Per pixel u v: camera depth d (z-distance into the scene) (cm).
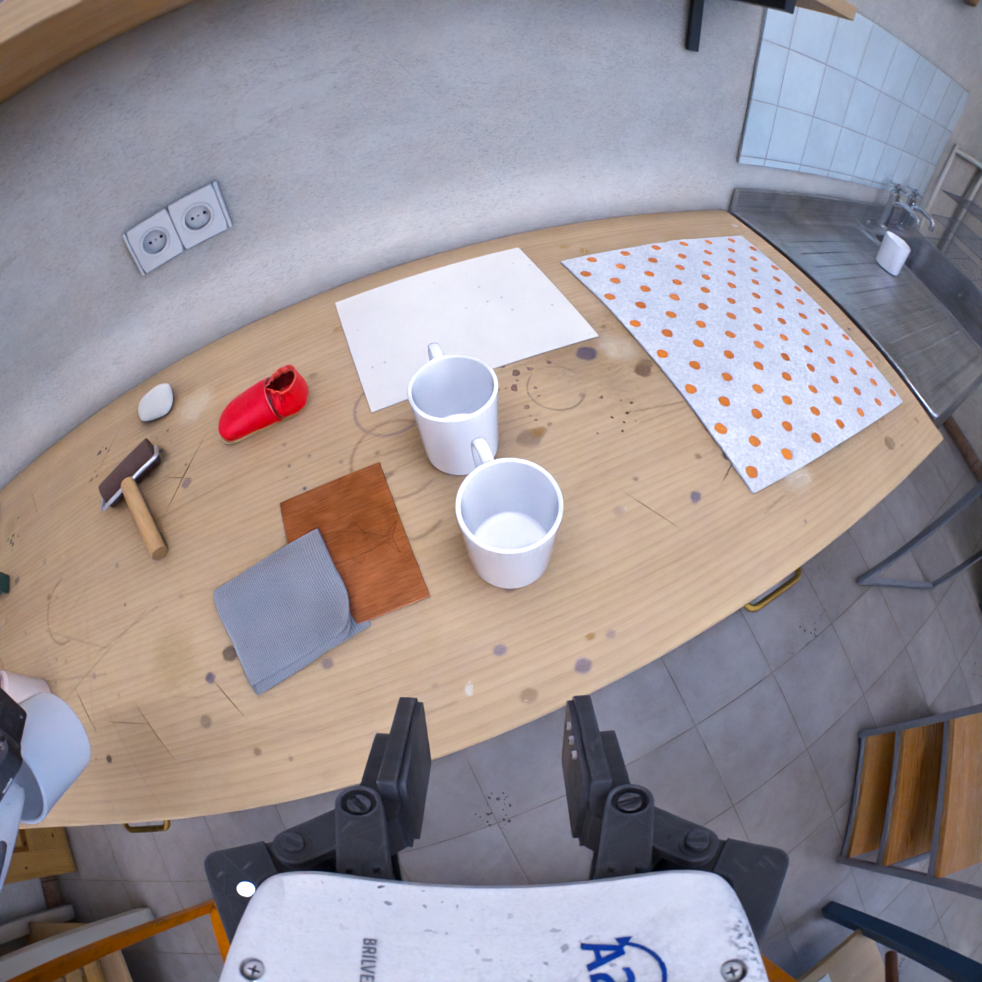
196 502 49.5
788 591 130.6
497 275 65.5
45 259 33.9
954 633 112.7
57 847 76.9
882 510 141.3
